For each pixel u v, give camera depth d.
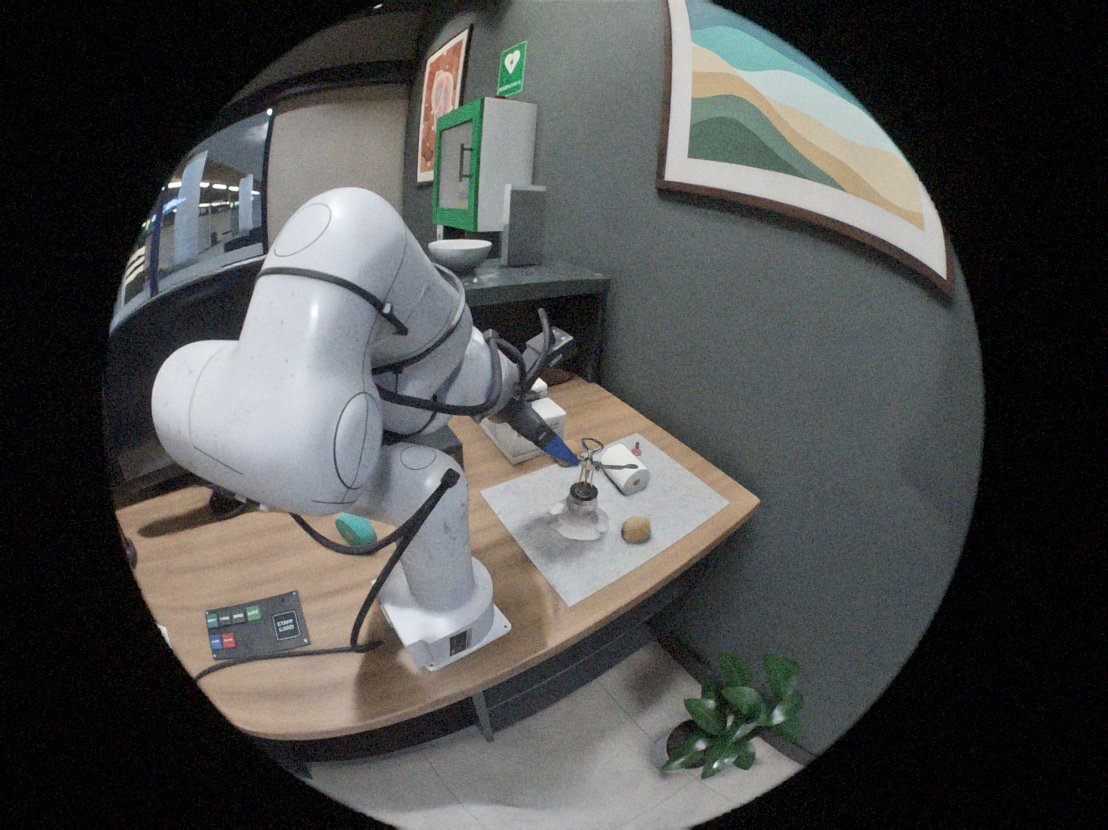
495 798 0.648
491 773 0.732
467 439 0.831
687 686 1.000
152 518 0.463
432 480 0.320
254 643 0.359
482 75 1.211
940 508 0.370
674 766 0.571
